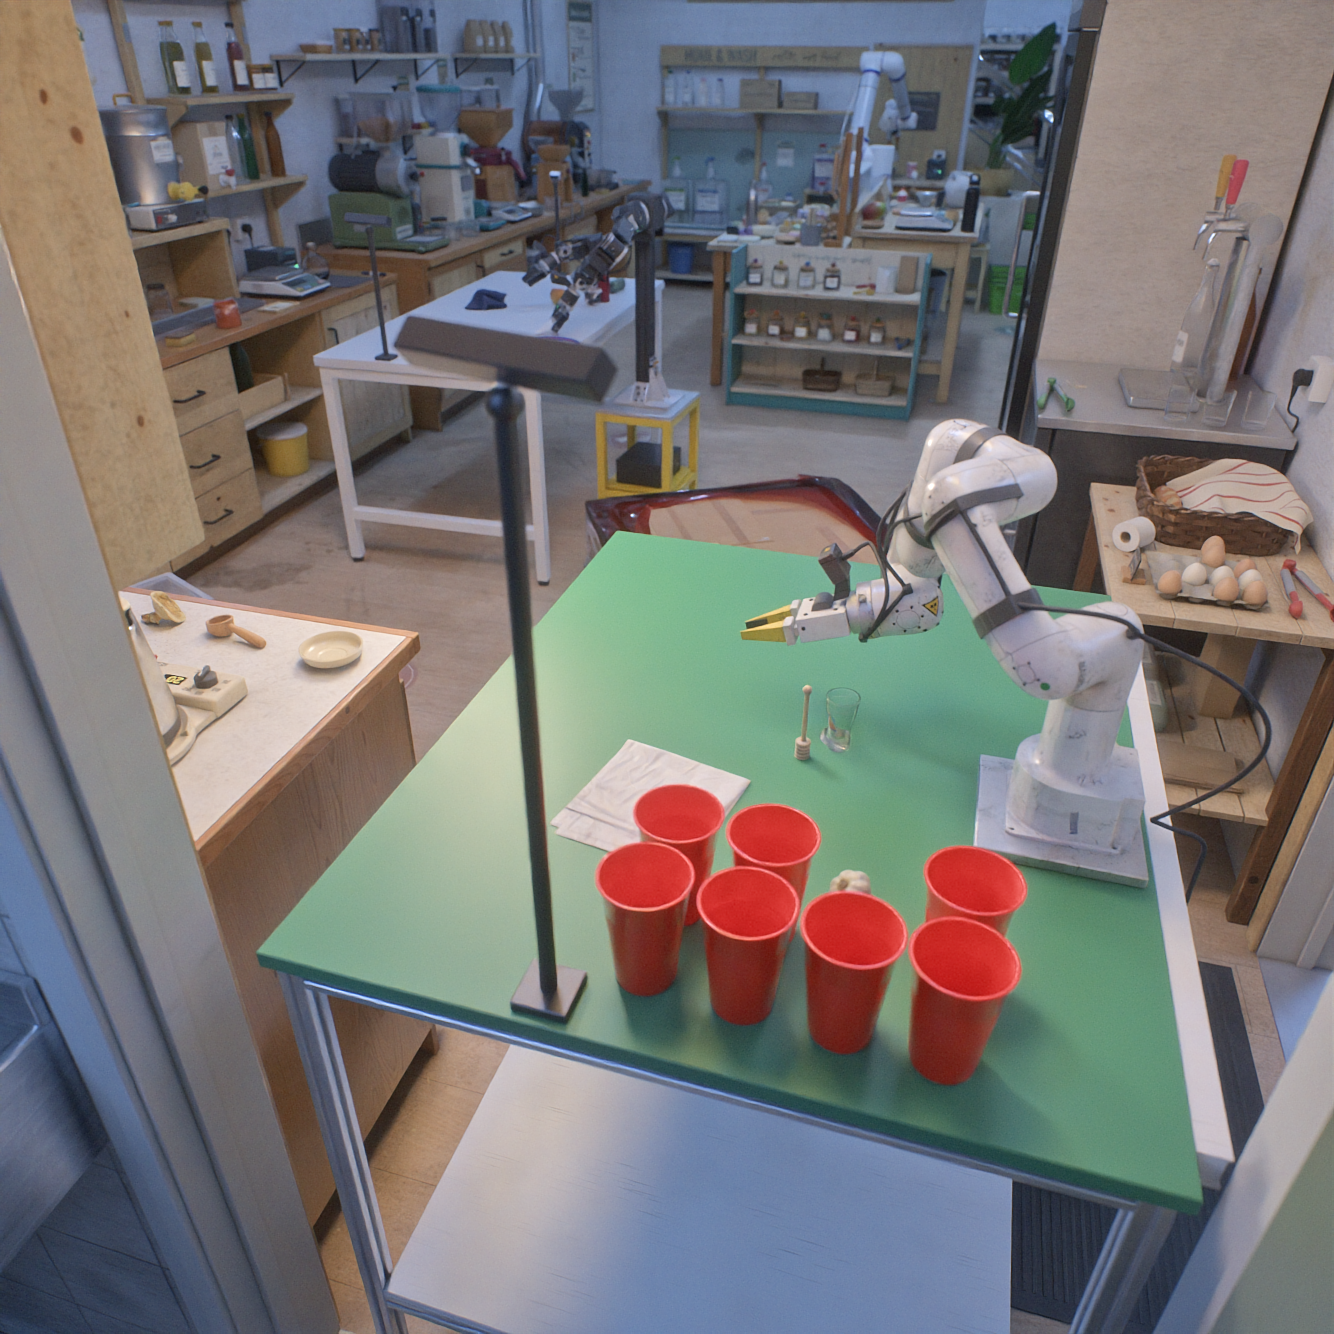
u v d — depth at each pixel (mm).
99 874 941
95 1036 990
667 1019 992
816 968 907
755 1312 1380
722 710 1456
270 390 4094
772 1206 1506
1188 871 2460
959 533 1067
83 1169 1088
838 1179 1543
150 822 996
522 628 789
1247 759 2347
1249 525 2186
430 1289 1402
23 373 786
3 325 764
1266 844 2190
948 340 5535
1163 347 2992
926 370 5664
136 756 964
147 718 970
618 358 6490
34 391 798
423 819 1246
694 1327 1363
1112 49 2675
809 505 3142
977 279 7906
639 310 3936
